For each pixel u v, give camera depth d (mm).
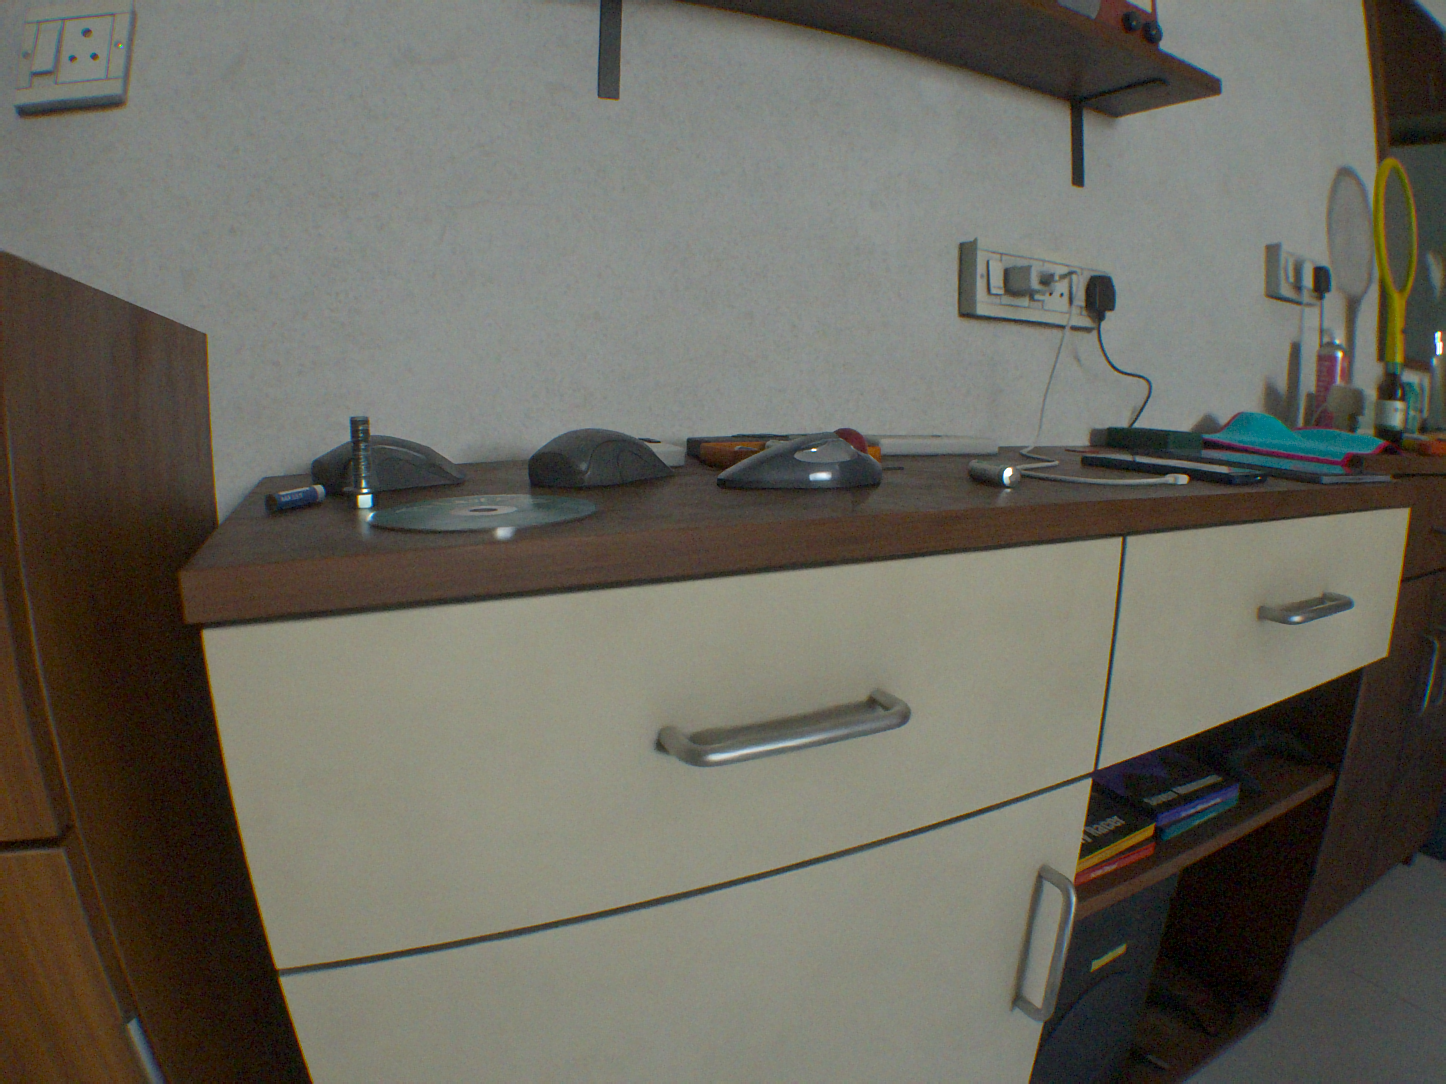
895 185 845
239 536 363
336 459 502
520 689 365
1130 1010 797
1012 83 885
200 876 408
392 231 645
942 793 493
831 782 453
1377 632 754
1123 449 984
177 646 442
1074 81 855
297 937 338
